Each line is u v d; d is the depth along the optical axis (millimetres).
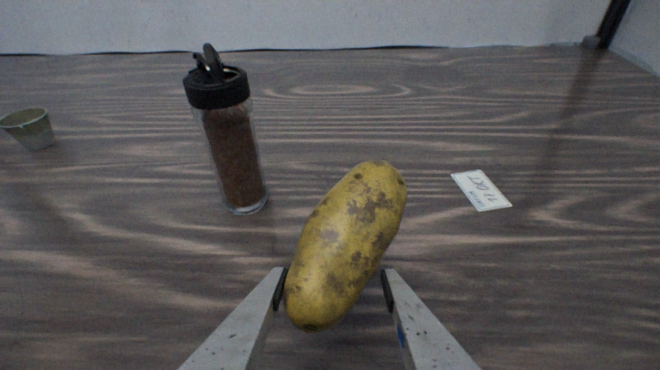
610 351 206
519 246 270
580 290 238
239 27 644
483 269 254
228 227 297
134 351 216
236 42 660
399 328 139
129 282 257
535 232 280
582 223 286
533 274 249
